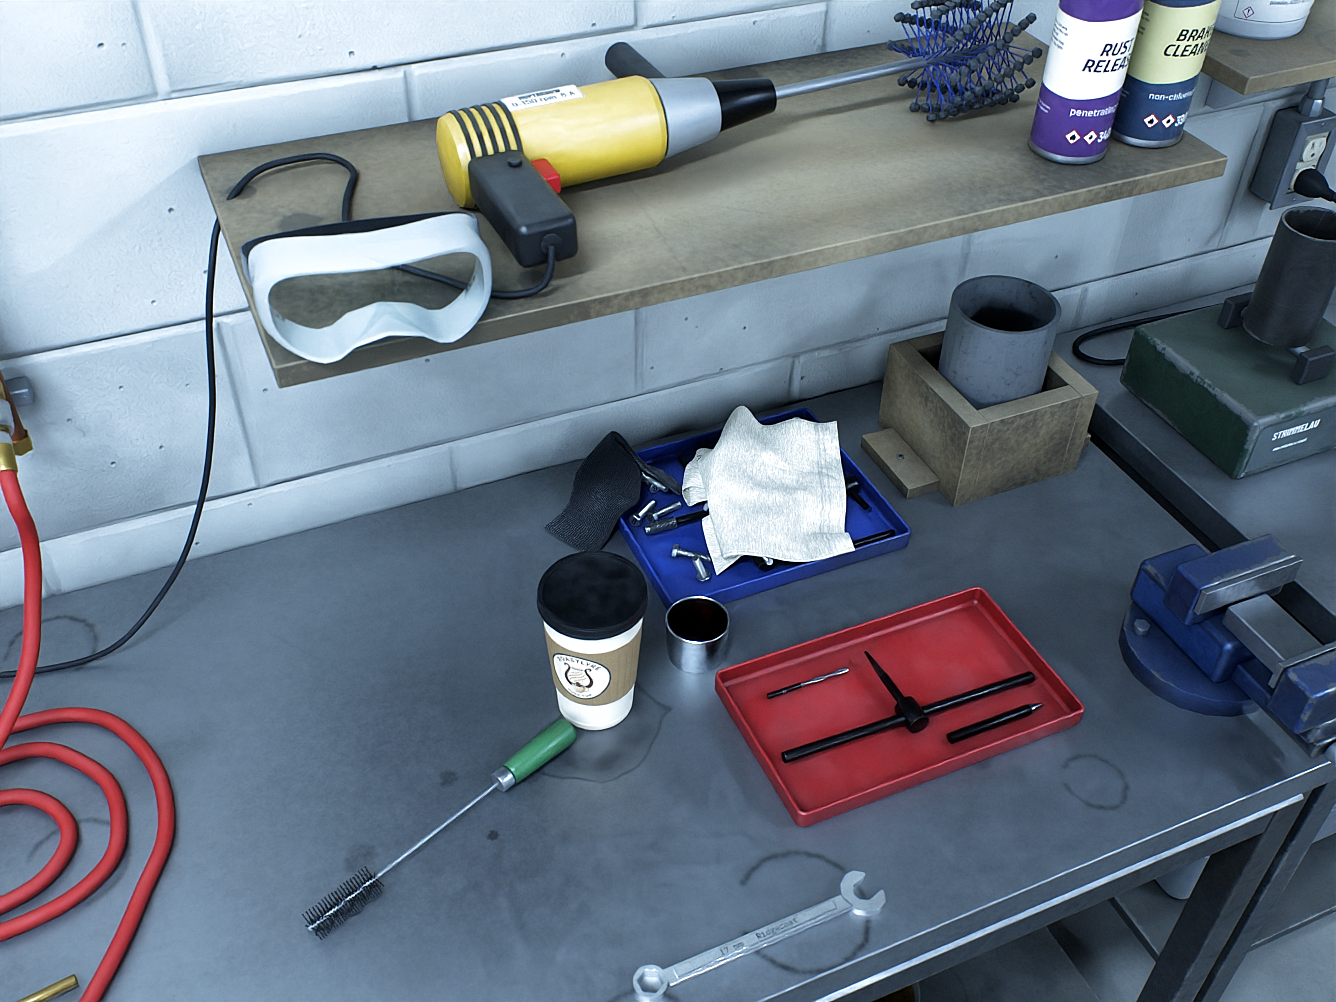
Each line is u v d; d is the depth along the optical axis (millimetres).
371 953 997
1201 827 1122
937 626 1262
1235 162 1598
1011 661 1230
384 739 1149
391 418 1312
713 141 1109
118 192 1063
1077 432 1405
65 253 1076
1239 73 1239
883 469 1435
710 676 1212
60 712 1149
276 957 993
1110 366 1600
